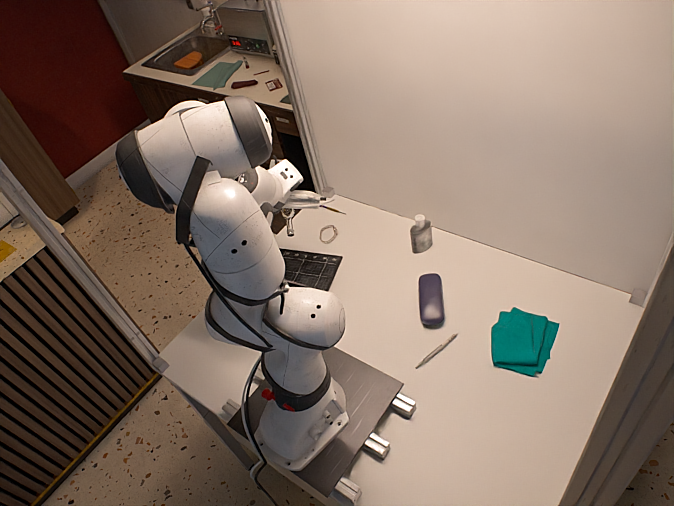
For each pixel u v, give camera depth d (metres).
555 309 1.231
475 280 1.336
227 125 0.675
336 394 1.071
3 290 1.513
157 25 2.956
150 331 2.446
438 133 1.240
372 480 1.042
